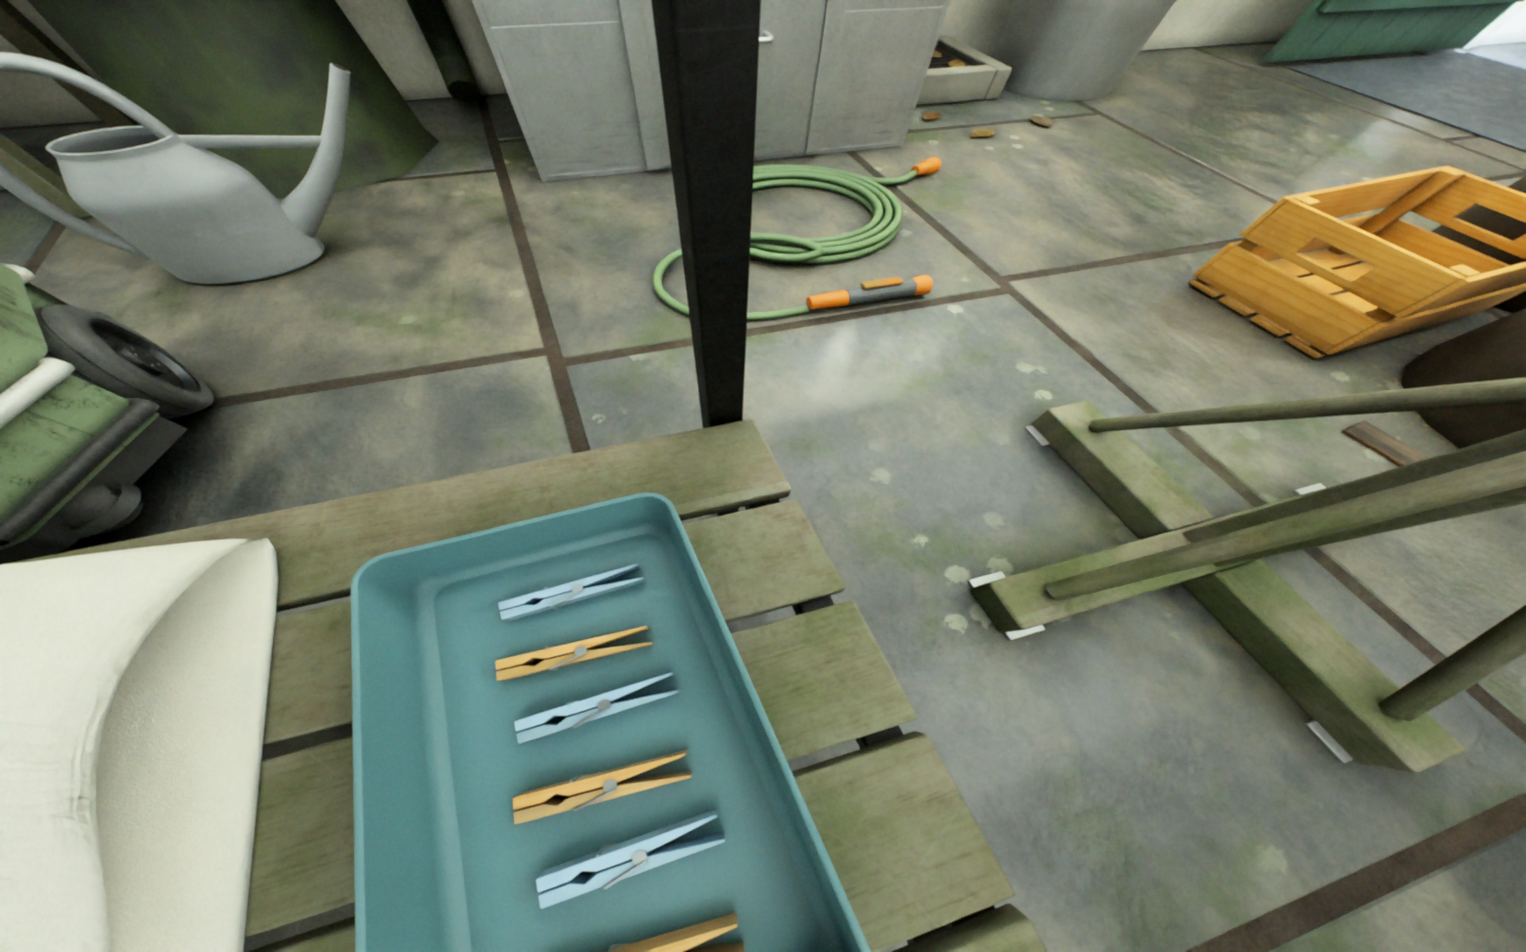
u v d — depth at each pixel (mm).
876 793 212
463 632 243
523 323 718
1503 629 327
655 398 640
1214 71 1441
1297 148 1145
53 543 454
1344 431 635
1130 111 1247
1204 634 481
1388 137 1196
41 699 170
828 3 800
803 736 224
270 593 252
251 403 617
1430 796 408
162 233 662
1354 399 355
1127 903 364
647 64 812
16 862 159
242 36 728
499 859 194
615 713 224
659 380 659
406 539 274
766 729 187
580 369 667
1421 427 647
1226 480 591
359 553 269
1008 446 610
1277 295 721
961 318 752
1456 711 447
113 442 471
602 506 243
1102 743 424
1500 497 298
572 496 293
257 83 770
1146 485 530
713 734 221
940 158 1065
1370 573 523
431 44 1041
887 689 236
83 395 458
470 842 196
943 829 205
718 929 176
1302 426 642
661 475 303
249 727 218
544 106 841
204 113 781
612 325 720
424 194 920
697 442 319
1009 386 670
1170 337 739
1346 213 766
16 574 202
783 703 231
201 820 199
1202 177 1046
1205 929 357
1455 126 1242
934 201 956
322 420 604
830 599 277
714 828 201
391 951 158
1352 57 1554
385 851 171
